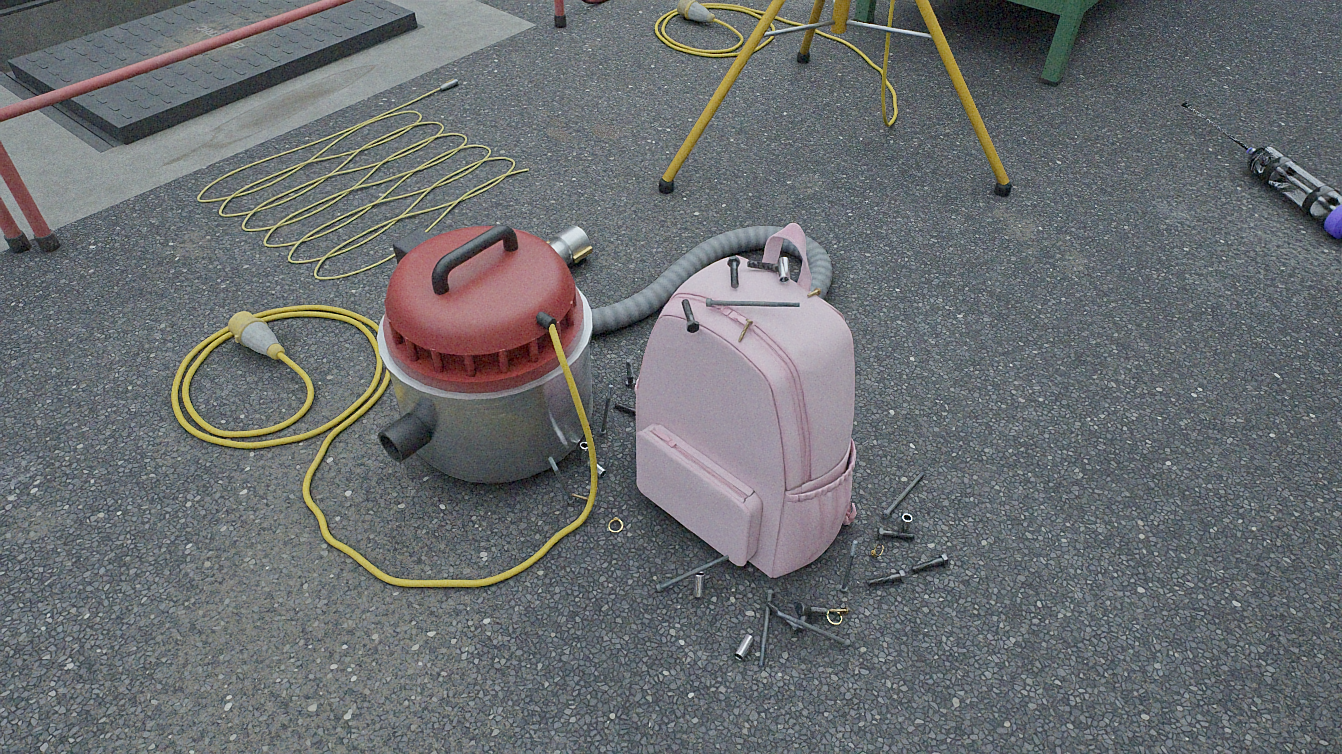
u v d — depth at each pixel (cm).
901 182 193.9
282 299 162.8
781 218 183.7
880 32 247.3
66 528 126.9
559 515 129.6
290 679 111.4
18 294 162.4
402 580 120.5
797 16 254.0
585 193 189.0
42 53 219.7
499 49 236.1
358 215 181.2
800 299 106.4
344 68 226.7
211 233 176.5
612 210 184.7
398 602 119.2
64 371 148.8
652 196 188.6
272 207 183.2
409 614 118.0
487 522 128.6
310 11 189.6
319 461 135.3
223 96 210.9
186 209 182.1
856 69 231.4
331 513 129.3
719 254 170.4
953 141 206.5
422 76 224.6
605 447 139.0
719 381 107.4
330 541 124.9
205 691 110.2
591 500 127.6
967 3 261.9
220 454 136.8
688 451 118.8
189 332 156.1
